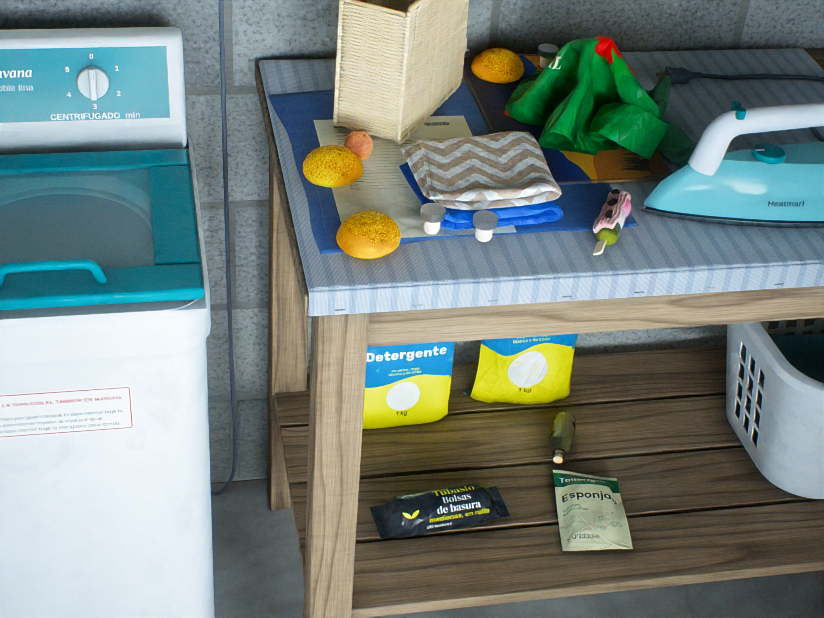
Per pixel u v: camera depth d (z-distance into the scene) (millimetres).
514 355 2181
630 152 1785
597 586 1954
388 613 1901
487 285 1531
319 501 1721
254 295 2228
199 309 1577
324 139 1764
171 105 1833
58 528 1731
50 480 1680
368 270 1527
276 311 2150
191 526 1782
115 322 1547
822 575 2380
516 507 2070
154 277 1571
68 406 1606
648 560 1998
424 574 1945
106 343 1562
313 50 1980
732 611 2297
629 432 2231
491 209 1614
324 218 1608
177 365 1611
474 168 1668
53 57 1780
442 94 1862
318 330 1557
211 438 2397
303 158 1721
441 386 2170
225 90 1849
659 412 2279
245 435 2408
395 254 1557
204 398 1685
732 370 2199
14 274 1557
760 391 2097
